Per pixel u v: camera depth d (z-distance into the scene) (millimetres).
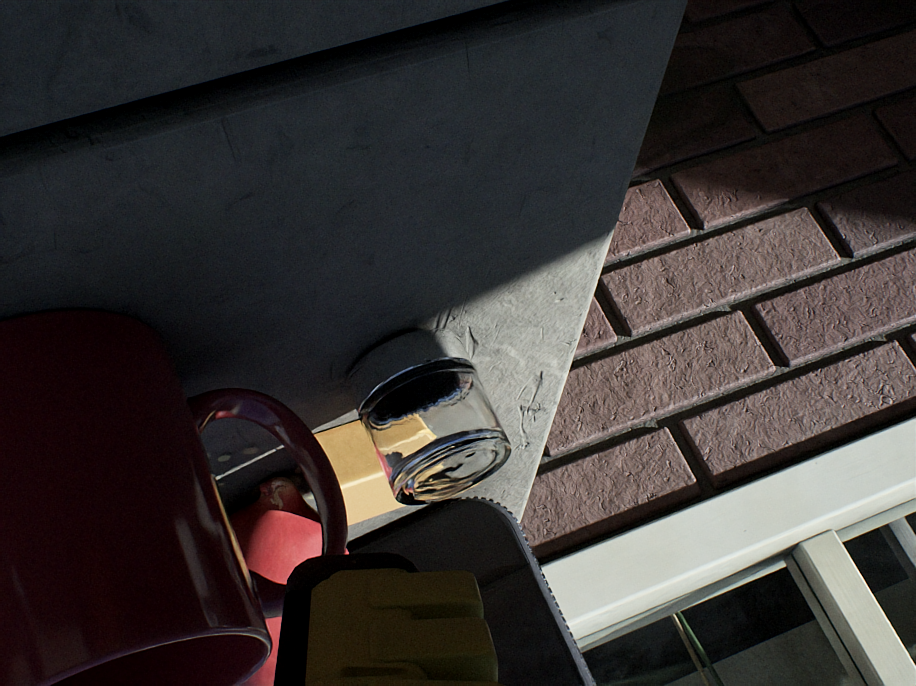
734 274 1030
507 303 422
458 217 359
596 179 373
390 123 306
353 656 100
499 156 340
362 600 111
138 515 290
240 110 280
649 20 314
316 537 459
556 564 879
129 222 297
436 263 377
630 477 930
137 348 324
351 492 445
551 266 411
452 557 559
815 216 1074
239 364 381
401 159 321
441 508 572
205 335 357
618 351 992
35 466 289
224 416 370
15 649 271
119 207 291
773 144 1105
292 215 323
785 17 1186
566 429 947
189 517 300
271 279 346
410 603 110
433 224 356
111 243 301
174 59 257
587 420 952
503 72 307
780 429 959
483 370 463
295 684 99
